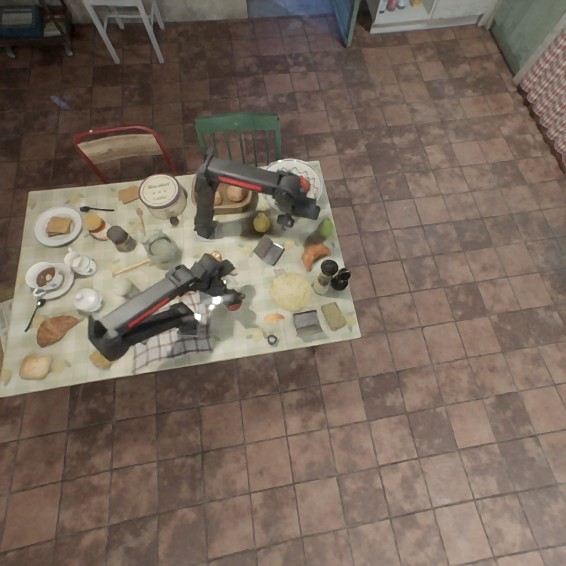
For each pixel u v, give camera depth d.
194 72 2.552
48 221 1.164
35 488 1.526
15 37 2.386
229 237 1.187
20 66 2.471
